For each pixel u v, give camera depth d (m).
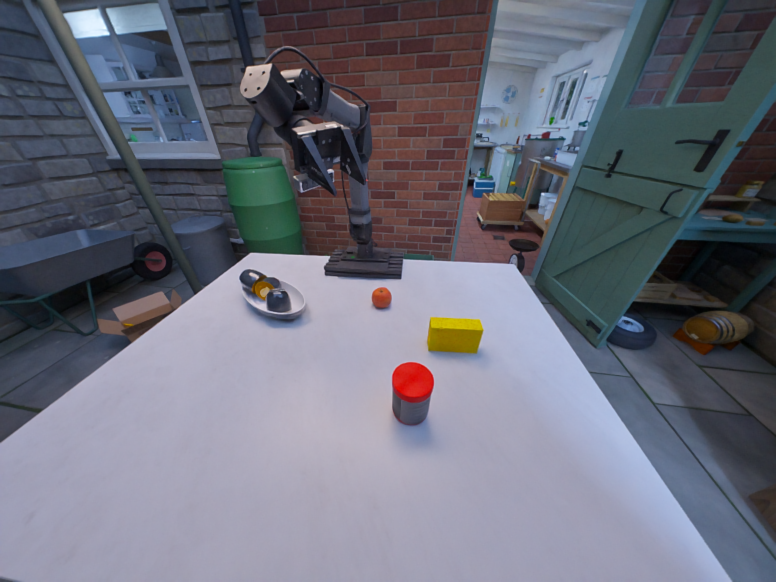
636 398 1.364
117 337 1.846
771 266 1.499
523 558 0.321
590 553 0.324
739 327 1.501
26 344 1.803
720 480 1.047
